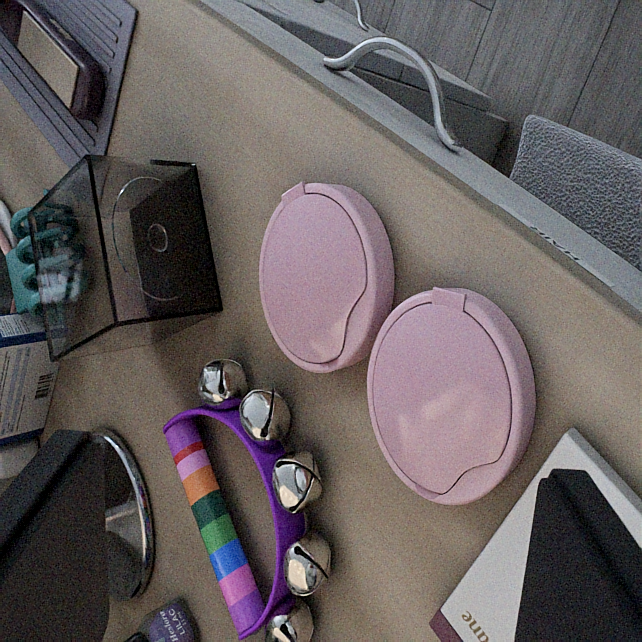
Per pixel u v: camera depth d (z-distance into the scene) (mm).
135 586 447
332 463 326
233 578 355
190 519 412
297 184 326
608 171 495
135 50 410
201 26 365
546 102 963
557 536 91
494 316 248
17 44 481
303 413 337
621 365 228
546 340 247
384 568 309
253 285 354
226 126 358
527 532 247
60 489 86
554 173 525
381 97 416
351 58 402
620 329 228
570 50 931
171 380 412
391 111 385
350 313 288
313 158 318
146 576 444
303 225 299
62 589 87
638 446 226
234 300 365
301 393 337
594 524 84
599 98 910
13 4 482
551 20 945
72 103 431
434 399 258
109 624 497
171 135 392
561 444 235
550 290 244
